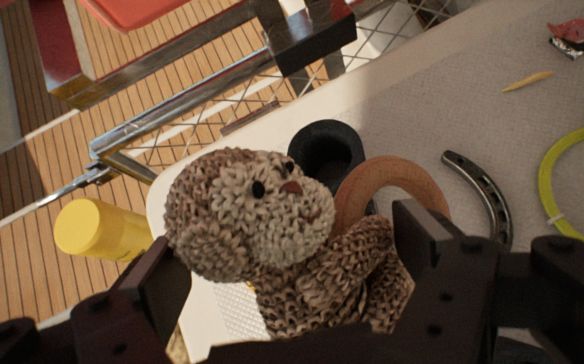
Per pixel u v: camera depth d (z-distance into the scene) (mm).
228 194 103
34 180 1866
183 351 889
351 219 144
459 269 82
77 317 84
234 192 103
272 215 106
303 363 63
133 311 83
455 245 93
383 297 130
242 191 103
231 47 1876
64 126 1939
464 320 59
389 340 57
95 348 65
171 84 1880
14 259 1444
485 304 65
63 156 1877
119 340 66
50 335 87
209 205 105
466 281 69
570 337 84
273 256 105
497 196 318
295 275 122
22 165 1913
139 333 67
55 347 83
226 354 68
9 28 2666
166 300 110
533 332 91
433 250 99
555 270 79
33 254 1434
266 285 121
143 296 97
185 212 107
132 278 101
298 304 120
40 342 85
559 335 85
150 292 100
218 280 107
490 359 77
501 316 89
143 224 456
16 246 1462
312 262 118
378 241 132
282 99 1425
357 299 127
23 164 1914
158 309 104
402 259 131
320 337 70
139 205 1406
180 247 104
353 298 125
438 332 59
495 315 89
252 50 1843
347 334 70
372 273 145
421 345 55
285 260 107
